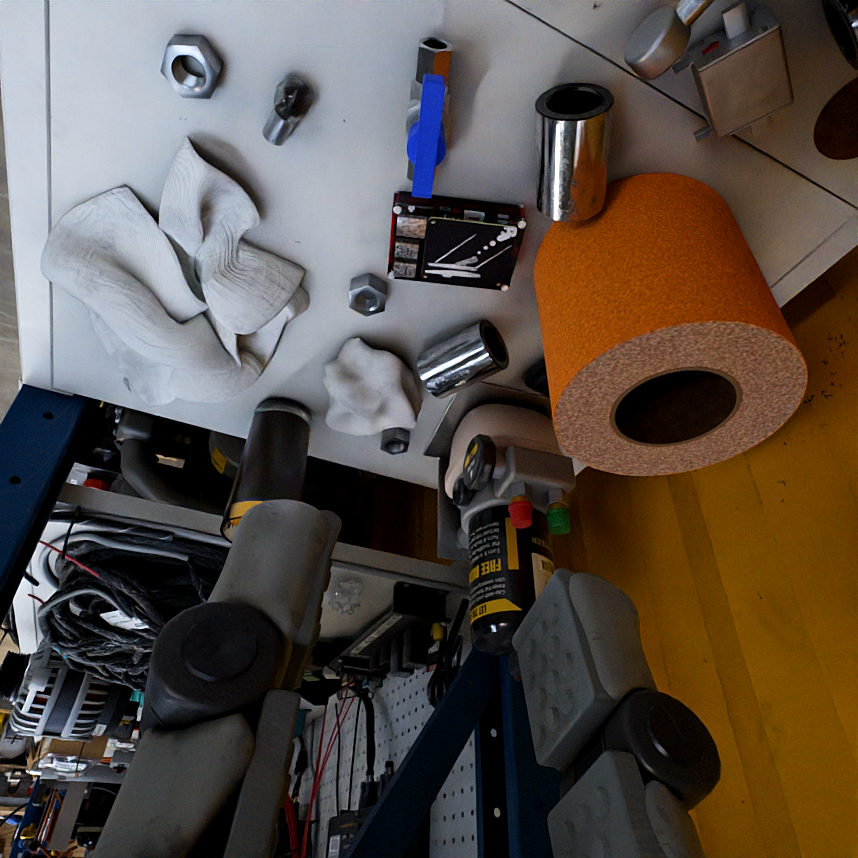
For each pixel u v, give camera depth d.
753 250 0.486
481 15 0.359
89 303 0.476
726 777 0.599
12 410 0.600
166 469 1.798
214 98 0.397
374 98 0.397
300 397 0.633
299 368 0.598
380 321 0.549
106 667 0.815
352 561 0.769
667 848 0.063
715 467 0.673
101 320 0.539
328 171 0.436
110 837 0.052
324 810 1.217
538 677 0.090
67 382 0.617
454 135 0.415
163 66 0.367
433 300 0.529
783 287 0.515
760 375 0.377
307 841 1.239
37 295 0.528
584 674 0.079
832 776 0.479
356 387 0.561
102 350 0.581
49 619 0.715
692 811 0.620
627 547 0.808
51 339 0.571
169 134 0.416
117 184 0.446
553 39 0.369
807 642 0.527
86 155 0.428
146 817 0.053
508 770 0.605
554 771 0.616
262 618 0.068
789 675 0.533
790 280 0.510
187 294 0.485
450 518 0.666
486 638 0.515
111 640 0.730
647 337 0.352
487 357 0.520
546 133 0.374
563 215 0.411
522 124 0.409
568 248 0.435
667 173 0.435
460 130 0.413
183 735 0.058
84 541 0.712
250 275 0.470
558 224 0.459
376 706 1.123
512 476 0.533
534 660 0.093
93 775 1.922
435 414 0.653
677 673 0.687
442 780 0.594
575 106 0.392
